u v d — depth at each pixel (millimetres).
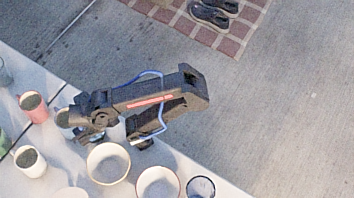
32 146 1113
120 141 1233
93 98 963
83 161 1195
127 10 2459
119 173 1167
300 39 2397
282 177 1957
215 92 2187
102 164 1186
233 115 2120
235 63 2288
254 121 2107
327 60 2327
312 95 2201
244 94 2187
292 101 2177
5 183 1149
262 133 2073
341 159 2014
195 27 2397
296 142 2054
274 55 2328
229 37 2370
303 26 2450
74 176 1171
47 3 2470
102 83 2189
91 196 1143
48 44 2309
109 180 1139
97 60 2264
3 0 2475
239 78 2238
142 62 2268
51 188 1149
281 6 2527
